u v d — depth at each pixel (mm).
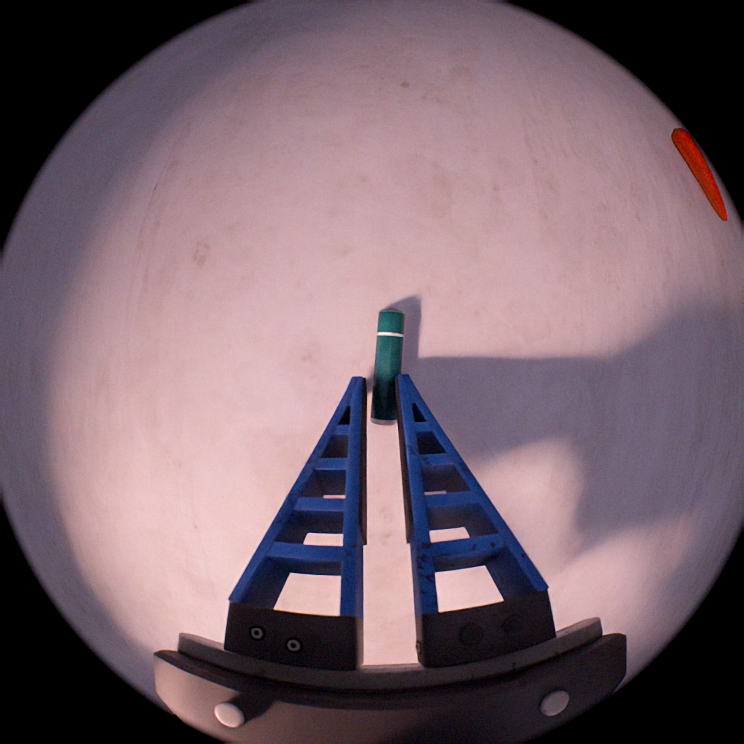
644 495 138
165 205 103
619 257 129
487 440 122
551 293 123
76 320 99
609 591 140
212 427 110
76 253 97
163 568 108
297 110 108
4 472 86
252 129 106
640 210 132
